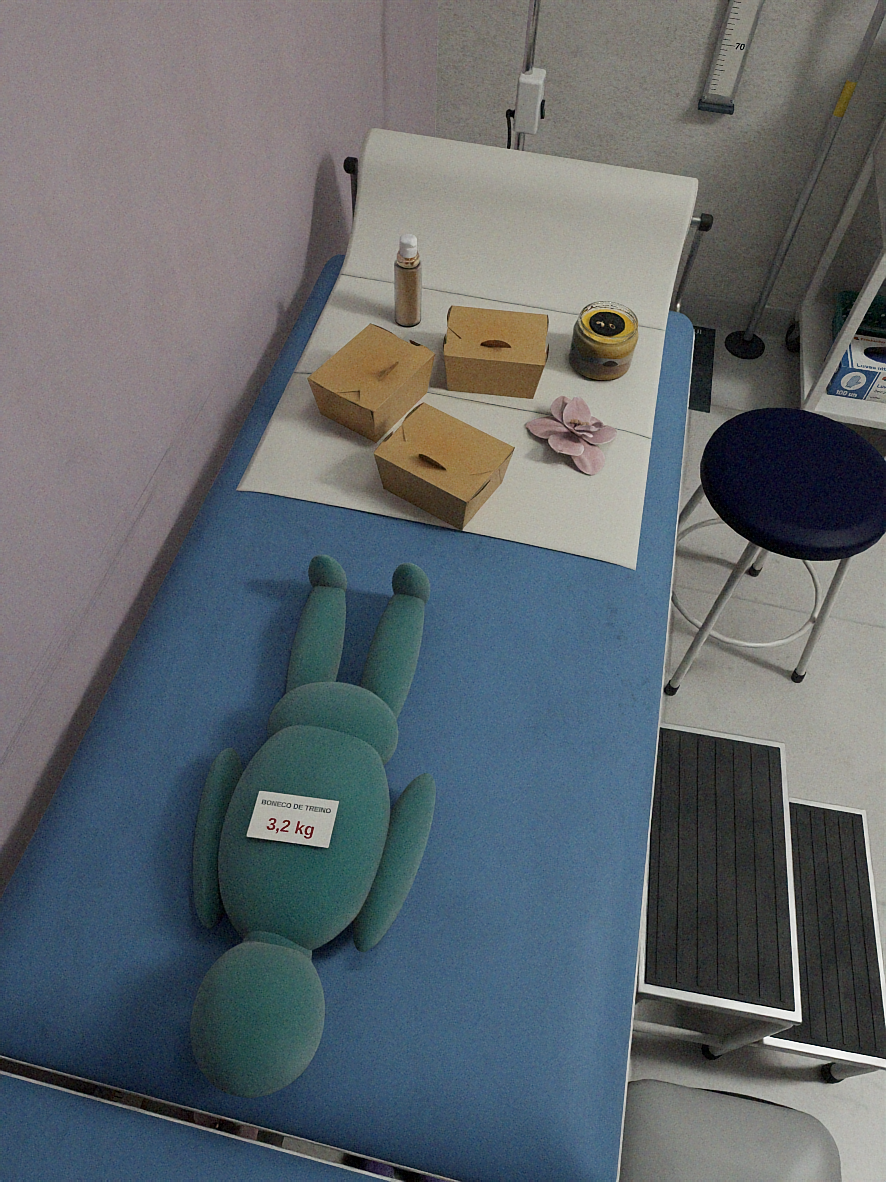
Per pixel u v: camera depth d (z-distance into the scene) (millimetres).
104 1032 715
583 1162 678
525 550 1003
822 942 1265
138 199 851
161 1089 712
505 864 795
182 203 941
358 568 980
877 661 1780
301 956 682
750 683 1739
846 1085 1336
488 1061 705
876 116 1876
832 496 1366
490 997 731
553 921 770
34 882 779
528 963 748
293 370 1175
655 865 1141
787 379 2269
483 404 1136
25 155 676
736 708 1705
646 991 1056
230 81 994
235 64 997
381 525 1017
